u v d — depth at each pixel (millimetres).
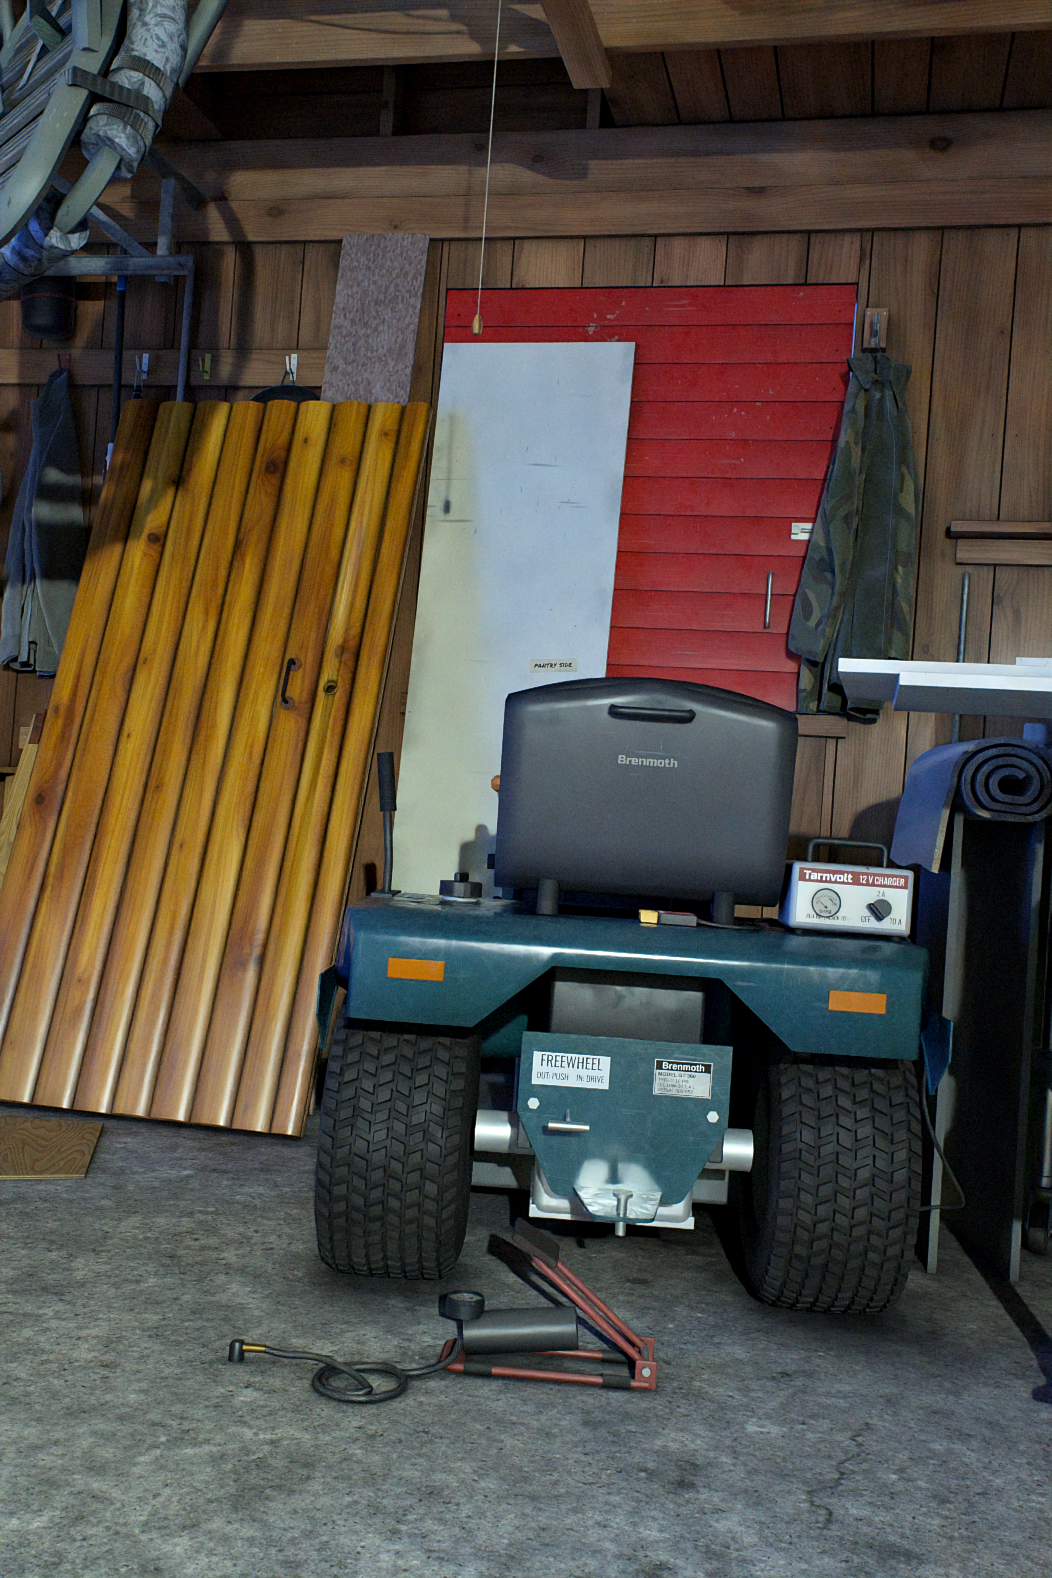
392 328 4288
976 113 4020
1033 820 2798
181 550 4158
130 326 4551
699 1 3411
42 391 4610
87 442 4569
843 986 2257
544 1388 2109
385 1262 2450
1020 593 3944
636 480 4188
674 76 3942
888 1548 1712
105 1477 1748
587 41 3366
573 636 4102
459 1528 1681
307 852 3781
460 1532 1672
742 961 2262
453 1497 1755
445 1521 1695
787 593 4081
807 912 2365
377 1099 2367
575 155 4263
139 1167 3198
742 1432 2006
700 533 4141
